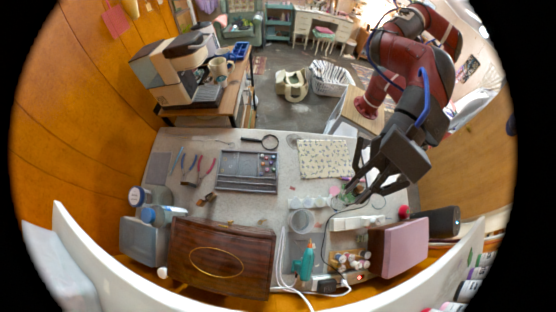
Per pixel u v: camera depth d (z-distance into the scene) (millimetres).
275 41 2290
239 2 1558
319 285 299
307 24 1689
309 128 1452
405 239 271
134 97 421
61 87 103
